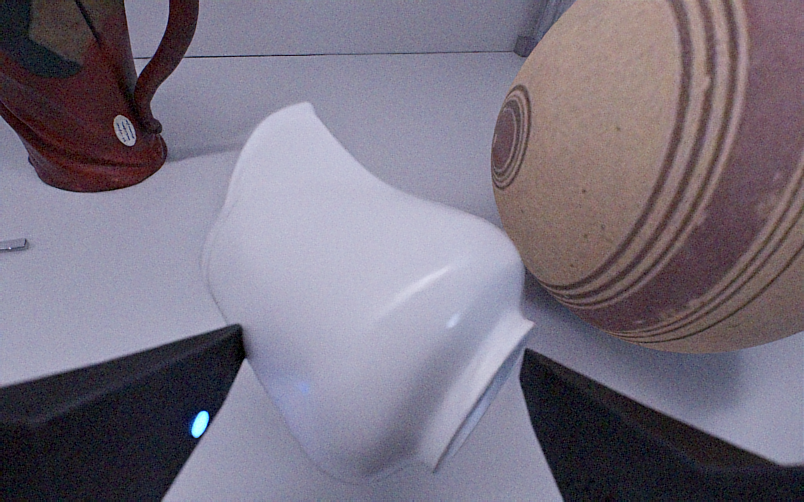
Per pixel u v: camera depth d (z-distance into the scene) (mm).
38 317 222
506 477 200
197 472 181
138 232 277
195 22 249
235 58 508
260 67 501
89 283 242
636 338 207
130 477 66
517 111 199
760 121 130
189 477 179
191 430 82
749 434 239
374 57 587
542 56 193
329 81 503
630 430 69
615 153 156
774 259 141
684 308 167
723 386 261
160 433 73
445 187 375
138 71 443
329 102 462
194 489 176
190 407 81
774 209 134
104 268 251
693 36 140
